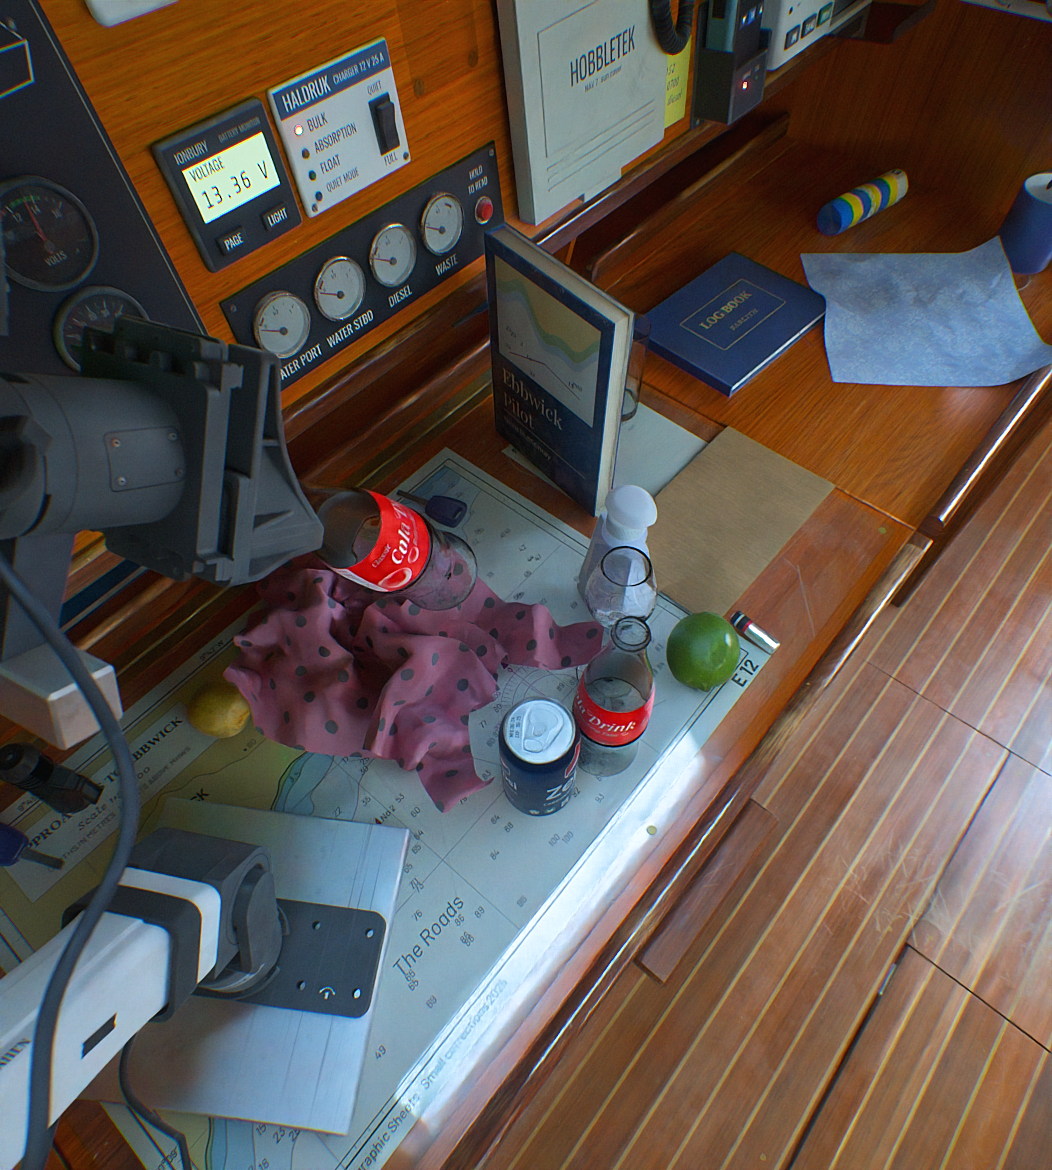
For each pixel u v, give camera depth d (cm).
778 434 85.1
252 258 53.8
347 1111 50.1
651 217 103.1
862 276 100.1
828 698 159.0
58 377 26.8
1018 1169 117.0
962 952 132.7
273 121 50.4
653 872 59.7
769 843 143.1
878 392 88.5
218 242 50.2
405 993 55.3
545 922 57.8
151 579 75.3
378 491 81.2
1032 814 145.5
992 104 100.8
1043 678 161.0
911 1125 119.7
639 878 59.5
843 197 102.6
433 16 55.5
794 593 73.7
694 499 79.7
